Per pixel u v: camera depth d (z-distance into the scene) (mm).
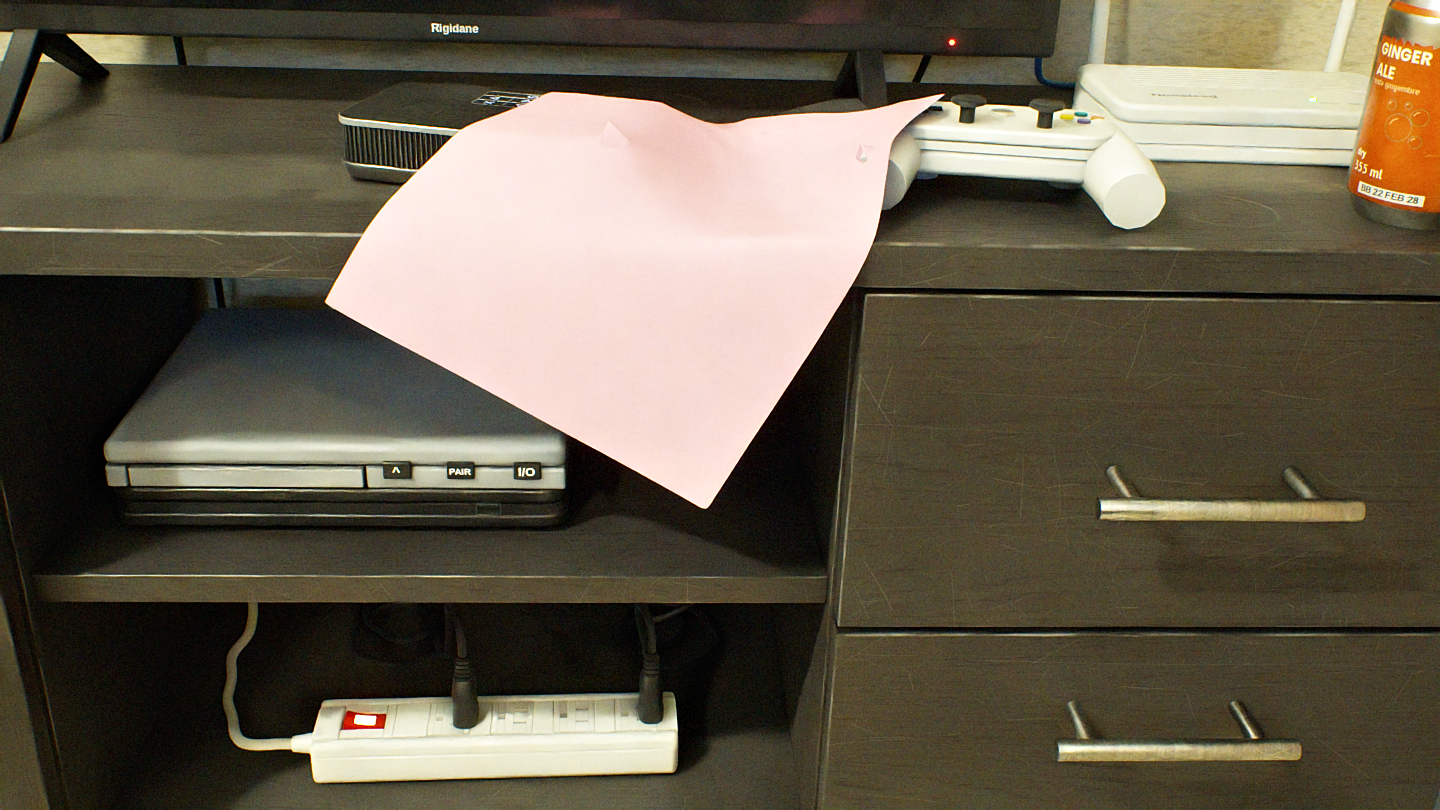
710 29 849
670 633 1093
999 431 730
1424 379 729
